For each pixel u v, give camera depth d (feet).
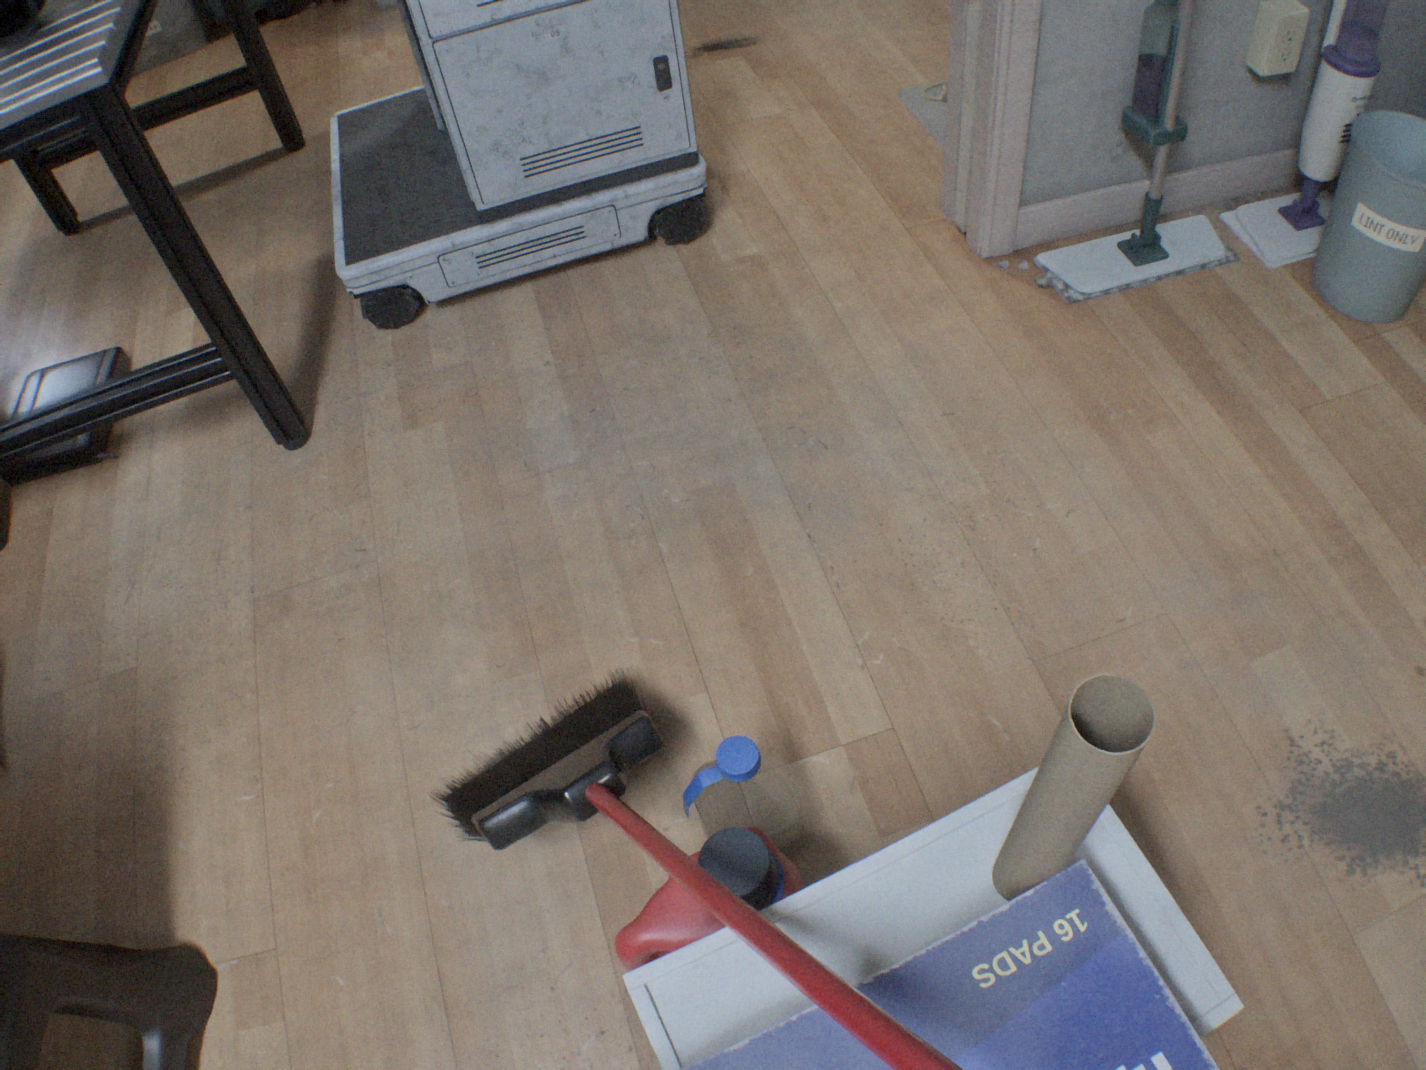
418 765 4.044
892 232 5.645
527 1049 3.342
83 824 4.023
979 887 2.226
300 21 8.562
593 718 3.792
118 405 4.633
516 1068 3.305
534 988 3.470
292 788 4.038
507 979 3.498
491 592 4.505
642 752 3.484
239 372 4.686
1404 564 4.014
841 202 5.857
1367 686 3.718
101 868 3.892
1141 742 1.554
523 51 4.525
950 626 4.140
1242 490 4.352
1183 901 3.358
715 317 5.381
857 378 5.006
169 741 4.230
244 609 4.611
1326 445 4.441
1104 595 4.132
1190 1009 1.991
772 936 1.991
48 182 6.515
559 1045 3.341
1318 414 4.554
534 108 4.781
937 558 4.340
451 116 4.695
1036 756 3.764
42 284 6.573
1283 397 4.639
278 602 4.611
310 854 3.857
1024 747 3.792
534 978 3.491
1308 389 4.652
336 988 3.527
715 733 3.986
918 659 4.070
